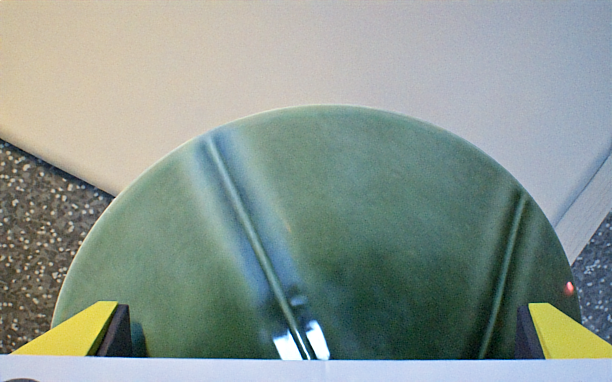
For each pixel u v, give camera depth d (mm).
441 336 198
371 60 480
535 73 494
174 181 224
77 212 499
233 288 204
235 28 465
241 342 197
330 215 211
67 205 496
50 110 469
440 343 197
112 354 193
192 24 462
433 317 199
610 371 128
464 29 480
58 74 462
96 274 225
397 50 480
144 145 482
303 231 208
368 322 195
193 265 211
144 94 472
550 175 517
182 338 205
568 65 494
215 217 215
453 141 235
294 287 200
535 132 506
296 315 197
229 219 214
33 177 488
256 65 474
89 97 469
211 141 227
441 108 494
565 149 512
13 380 123
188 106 477
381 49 479
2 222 495
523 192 241
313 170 219
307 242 206
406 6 472
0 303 513
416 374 128
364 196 215
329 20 470
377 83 485
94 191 495
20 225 497
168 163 227
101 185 487
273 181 217
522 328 199
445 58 484
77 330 193
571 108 504
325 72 479
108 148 480
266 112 230
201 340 202
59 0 449
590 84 500
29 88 463
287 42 471
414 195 219
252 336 197
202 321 203
